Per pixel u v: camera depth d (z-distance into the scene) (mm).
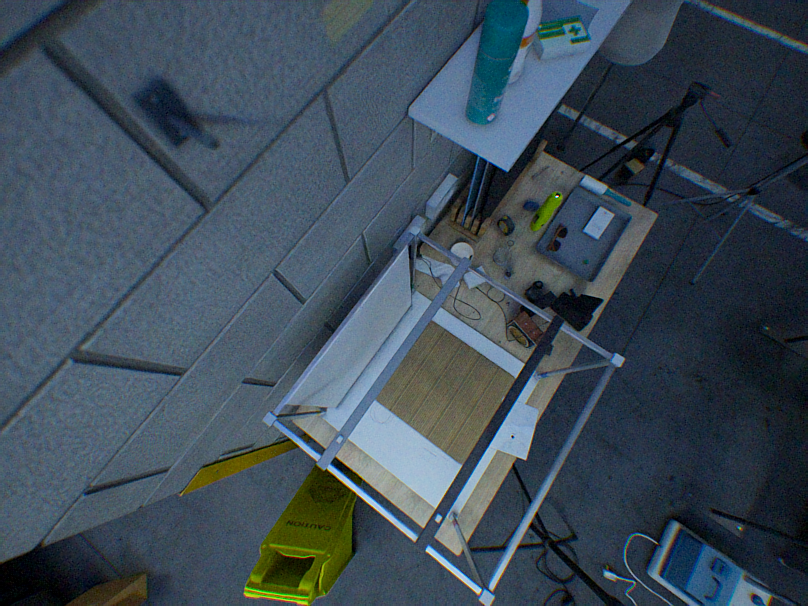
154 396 584
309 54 447
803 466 1978
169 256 449
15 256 305
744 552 1872
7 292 316
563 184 1608
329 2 427
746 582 1669
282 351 945
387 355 1406
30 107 259
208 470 973
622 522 1921
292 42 415
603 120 2638
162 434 674
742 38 2826
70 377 424
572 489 1970
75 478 536
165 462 749
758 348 2160
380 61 578
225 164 435
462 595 1845
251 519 1962
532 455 2022
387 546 1913
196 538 1942
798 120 2604
